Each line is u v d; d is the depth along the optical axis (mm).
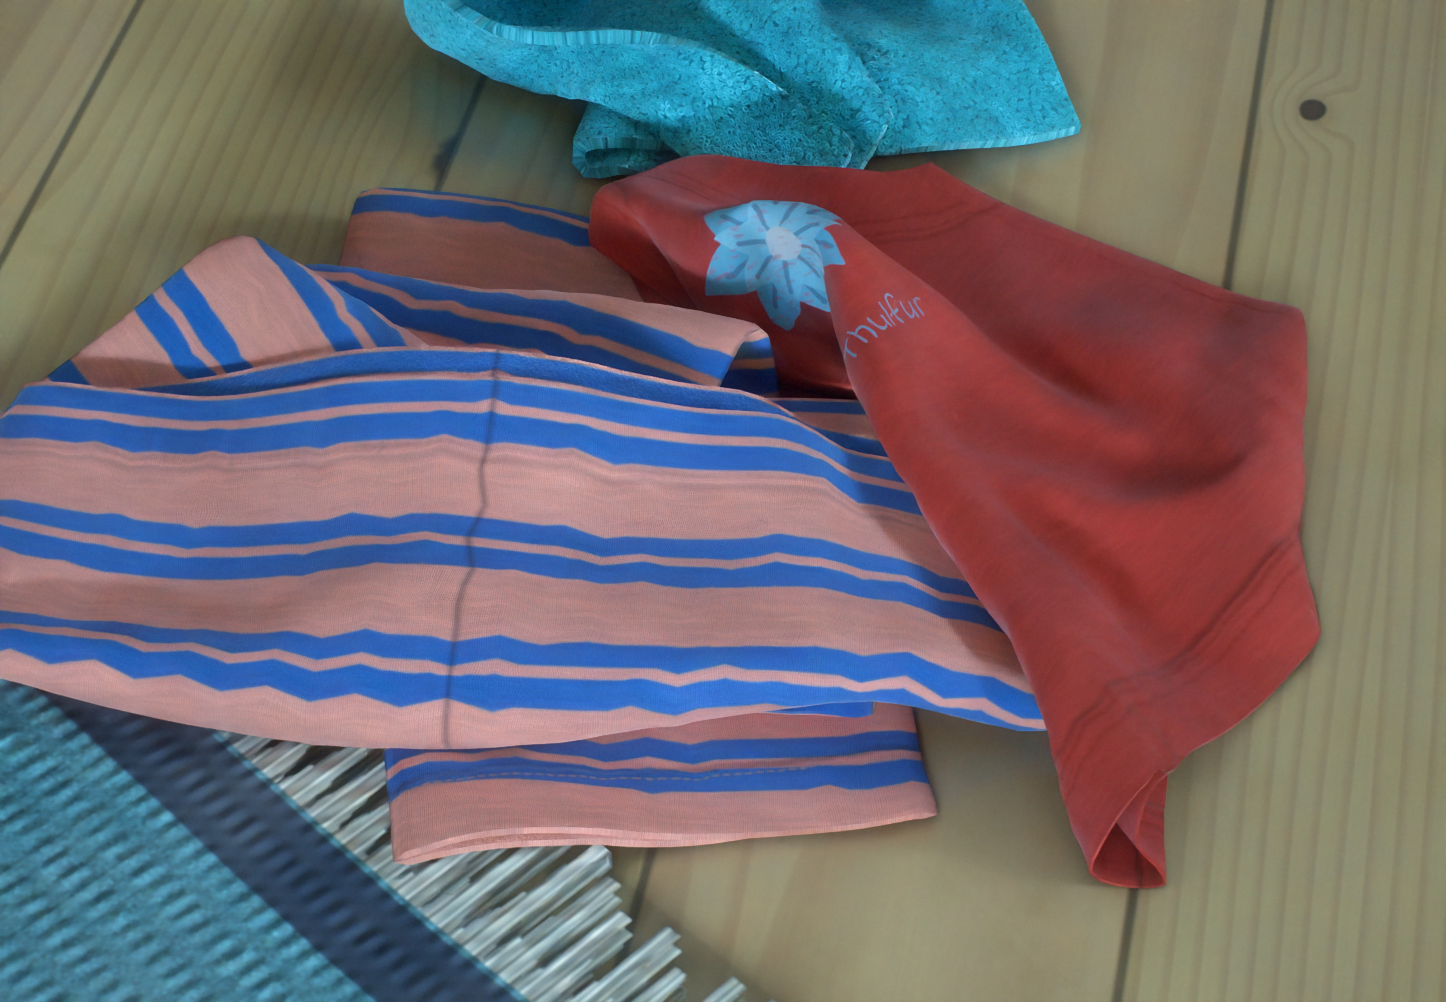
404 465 918
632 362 956
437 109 1094
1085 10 1125
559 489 914
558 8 1120
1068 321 1008
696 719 881
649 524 913
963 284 1026
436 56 1114
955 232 1042
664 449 925
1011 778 892
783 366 976
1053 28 1118
